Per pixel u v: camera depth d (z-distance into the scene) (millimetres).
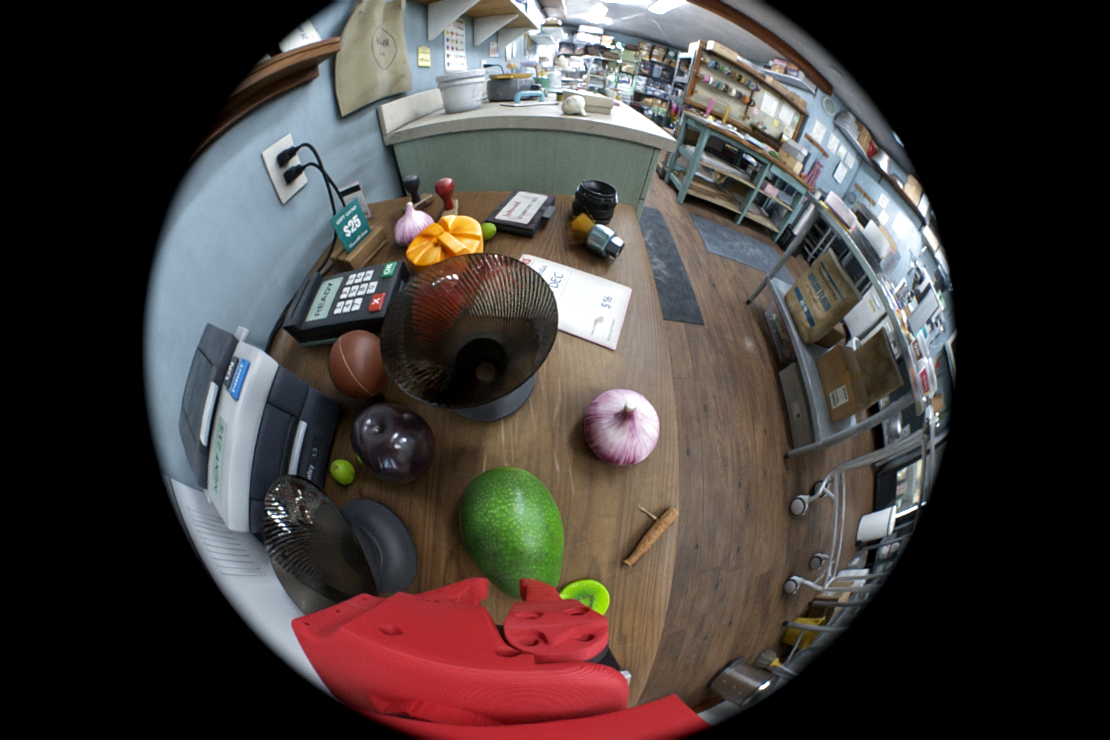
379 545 124
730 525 741
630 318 272
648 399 227
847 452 829
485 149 455
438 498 174
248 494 61
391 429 142
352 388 168
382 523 144
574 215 350
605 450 175
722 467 878
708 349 1172
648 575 147
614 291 287
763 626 360
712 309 1314
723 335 1226
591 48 2399
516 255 311
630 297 287
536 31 1110
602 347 252
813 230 1963
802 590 404
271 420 103
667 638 479
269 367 104
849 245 455
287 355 220
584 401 224
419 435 157
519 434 206
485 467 191
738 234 1855
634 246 338
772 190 1494
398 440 141
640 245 340
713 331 1233
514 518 118
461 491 179
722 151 1752
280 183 171
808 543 585
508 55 849
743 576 593
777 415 997
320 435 160
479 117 376
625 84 3117
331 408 178
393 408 156
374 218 364
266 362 100
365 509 148
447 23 226
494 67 776
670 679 304
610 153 447
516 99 456
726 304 1349
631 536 166
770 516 731
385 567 118
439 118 406
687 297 1333
